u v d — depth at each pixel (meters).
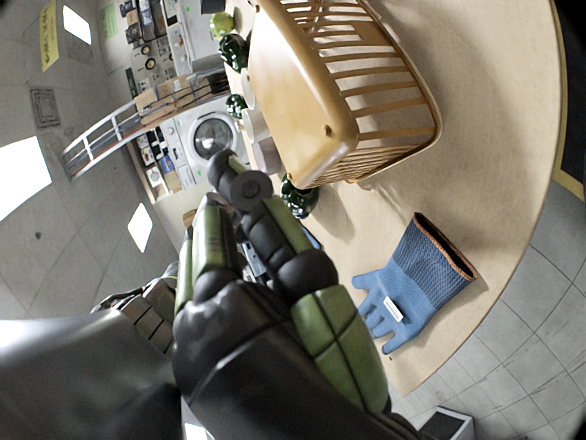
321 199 0.324
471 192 0.094
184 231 5.163
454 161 0.099
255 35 0.122
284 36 0.093
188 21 1.132
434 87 0.088
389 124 0.142
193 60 1.350
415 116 0.115
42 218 0.946
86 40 1.509
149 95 1.565
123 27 2.176
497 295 0.085
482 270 0.097
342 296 0.054
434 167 0.118
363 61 0.132
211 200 0.085
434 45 0.070
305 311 0.051
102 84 2.418
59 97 1.142
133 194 3.457
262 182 0.071
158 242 4.146
